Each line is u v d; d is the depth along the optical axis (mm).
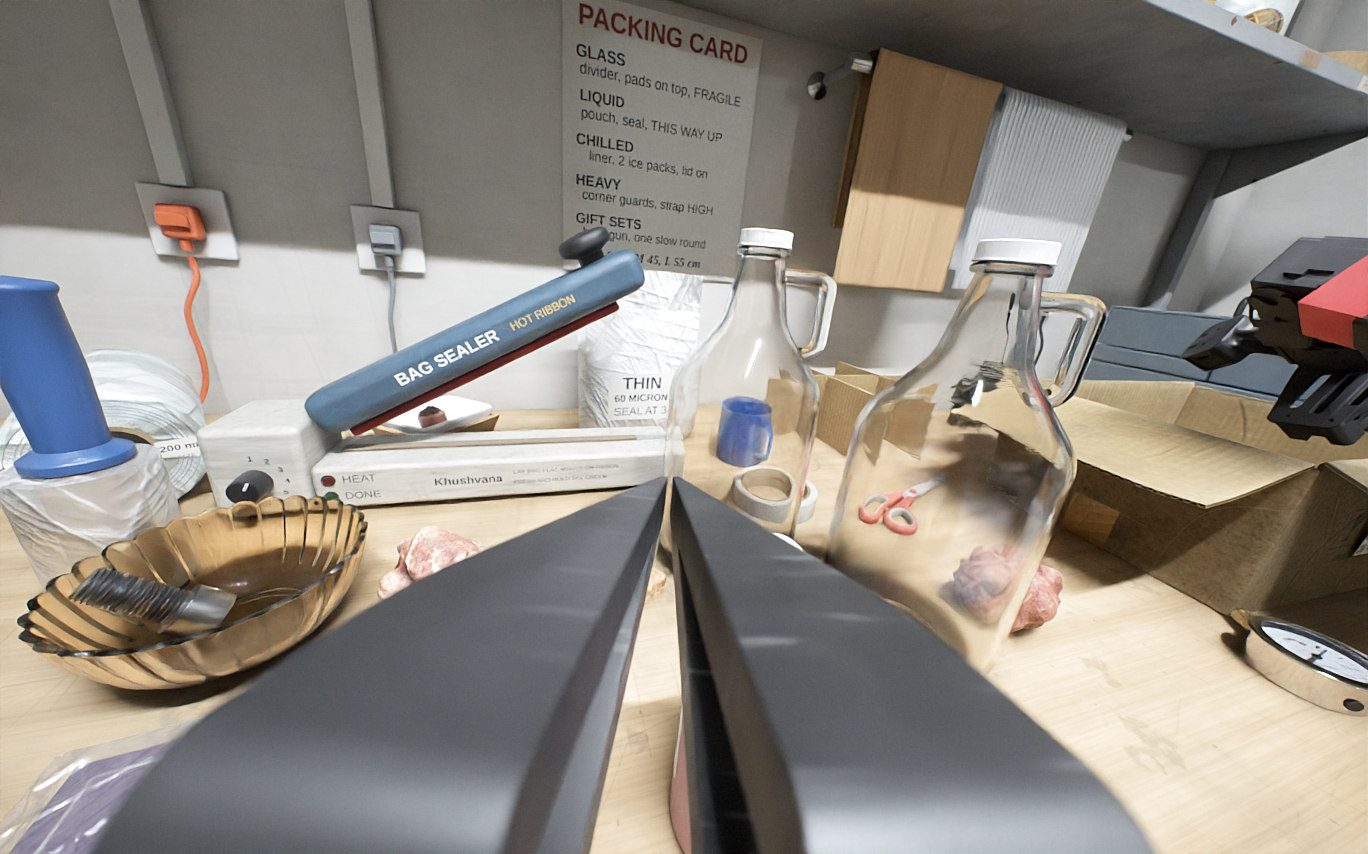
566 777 53
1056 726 284
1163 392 648
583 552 52
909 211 717
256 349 619
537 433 533
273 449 391
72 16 471
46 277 533
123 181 524
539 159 640
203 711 248
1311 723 302
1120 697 309
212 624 273
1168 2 539
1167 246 1092
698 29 639
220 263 576
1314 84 682
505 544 52
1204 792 253
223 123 532
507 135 619
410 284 647
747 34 663
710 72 662
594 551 53
